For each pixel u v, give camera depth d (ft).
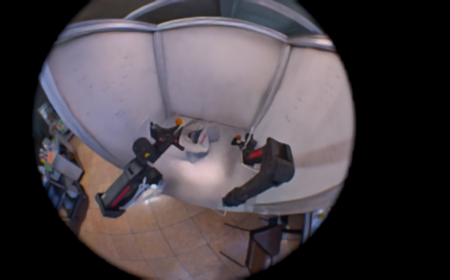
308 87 0.520
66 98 0.333
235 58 1.334
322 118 0.332
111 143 1.117
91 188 2.379
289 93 0.929
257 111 1.951
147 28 0.902
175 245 1.478
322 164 0.249
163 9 4.263
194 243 1.589
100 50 0.526
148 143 0.803
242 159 1.267
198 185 1.444
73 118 0.422
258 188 0.586
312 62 0.329
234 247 1.236
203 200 1.238
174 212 2.607
